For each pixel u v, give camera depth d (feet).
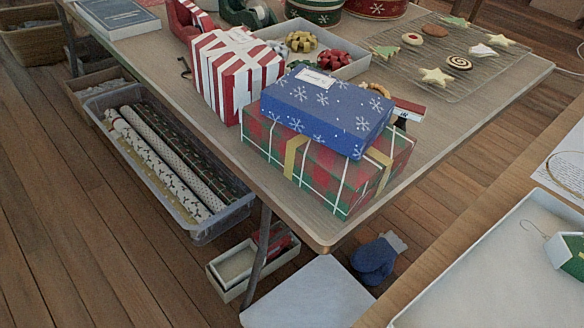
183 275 3.817
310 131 1.482
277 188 1.557
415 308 1.288
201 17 2.171
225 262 3.755
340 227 1.440
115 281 3.708
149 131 4.927
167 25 2.548
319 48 2.480
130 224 4.203
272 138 1.544
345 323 3.426
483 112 2.114
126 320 3.448
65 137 5.126
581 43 9.126
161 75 2.095
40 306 3.472
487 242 1.521
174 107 1.900
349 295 3.627
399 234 4.433
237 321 3.530
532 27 9.596
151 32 2.455
